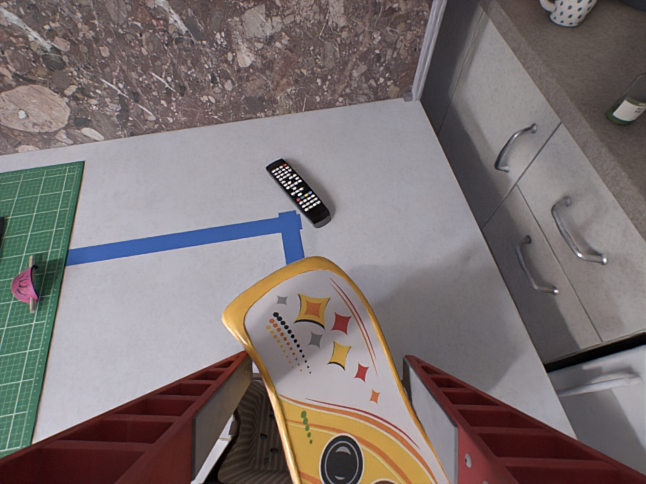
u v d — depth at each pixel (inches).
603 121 23.45
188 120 33.48
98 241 28.36
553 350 31.28
